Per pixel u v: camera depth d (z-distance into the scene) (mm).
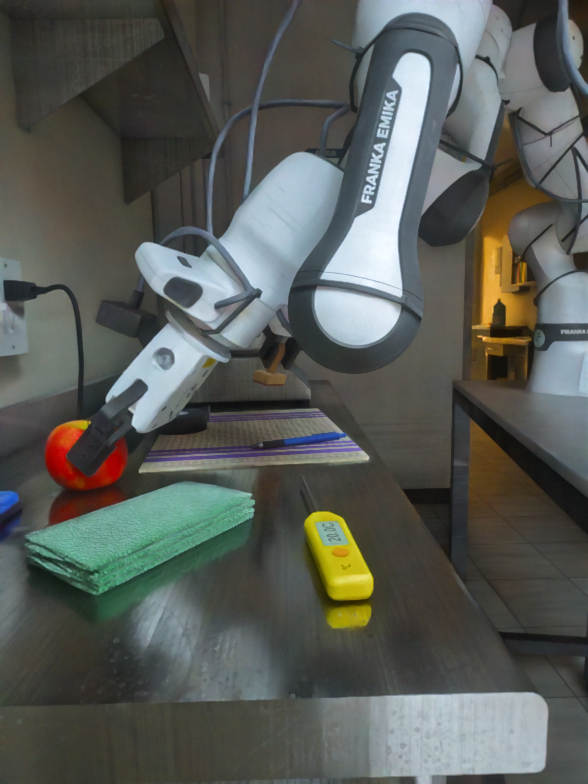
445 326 2574
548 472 601
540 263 1037
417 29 359
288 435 736
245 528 417
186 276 426
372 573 339
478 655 254
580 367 999
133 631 280
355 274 359
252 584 328
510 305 5834
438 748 232
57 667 252
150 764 232
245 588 323
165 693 233
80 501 489
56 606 307
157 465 595
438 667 246
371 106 362
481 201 616
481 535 2299
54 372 853
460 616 288
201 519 389
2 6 702
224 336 462
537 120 900
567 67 369
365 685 235
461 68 380
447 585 321
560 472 558
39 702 229
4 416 661
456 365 2602
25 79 745
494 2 2719
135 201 1335
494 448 3805
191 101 1016
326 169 429
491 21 726
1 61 714
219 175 2461
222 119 2426
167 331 461
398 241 363
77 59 742
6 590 327
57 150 883
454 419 1273
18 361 741
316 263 368
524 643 1330
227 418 876
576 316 1004
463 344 2585
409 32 359
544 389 1040
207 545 386
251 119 488
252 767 232
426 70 361
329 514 400
